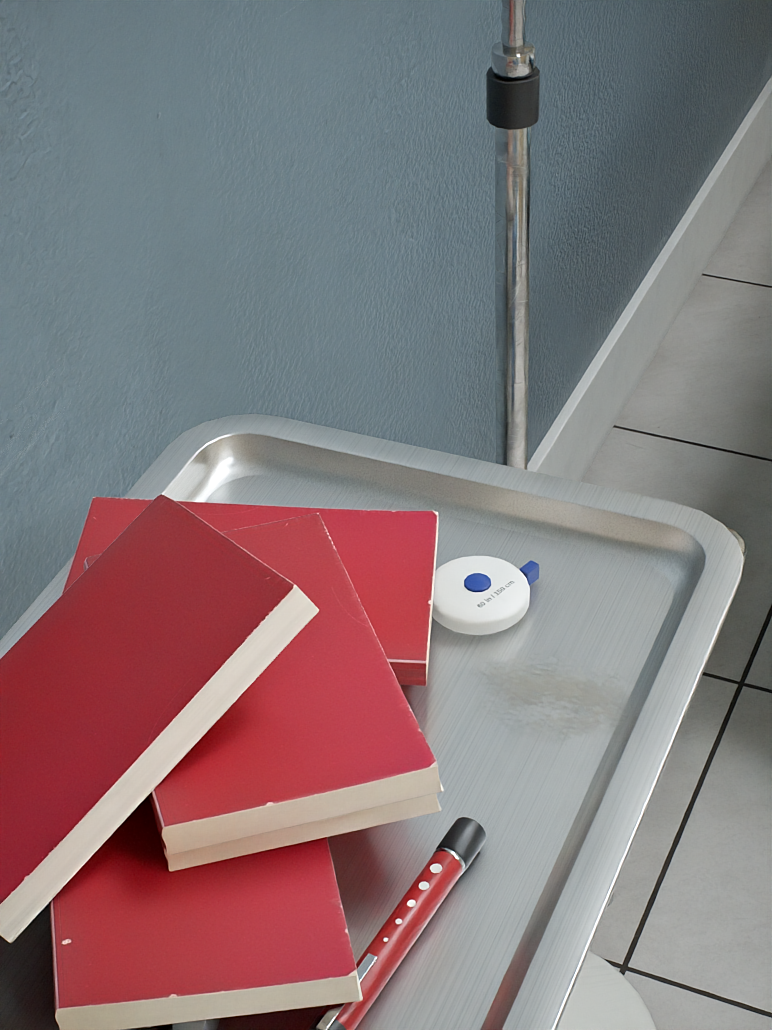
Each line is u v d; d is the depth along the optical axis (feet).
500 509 3.141
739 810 6.264
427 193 5.450
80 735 2.412
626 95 7.230
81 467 3.914
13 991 2.399
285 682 2.524
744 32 8.939
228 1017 2.353
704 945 5.818
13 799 2.398
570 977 2.310
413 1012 2.348
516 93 3.471
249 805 2.333
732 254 9.218
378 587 2.856
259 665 2.383
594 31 6.639
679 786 6.363
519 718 2.762
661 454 7.902
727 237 9.355
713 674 6.802
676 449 7.927
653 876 6.049
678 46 7.812
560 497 3.094
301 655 2.570
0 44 3.300
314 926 2.323
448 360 5.970
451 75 5.413
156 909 2.328
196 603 2.462
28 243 3.530
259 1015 2.353
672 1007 5.636
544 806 2.619
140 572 2.562
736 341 8.584
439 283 5.725
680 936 5.850
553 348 7.085
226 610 2.421
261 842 2.399
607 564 3.041
